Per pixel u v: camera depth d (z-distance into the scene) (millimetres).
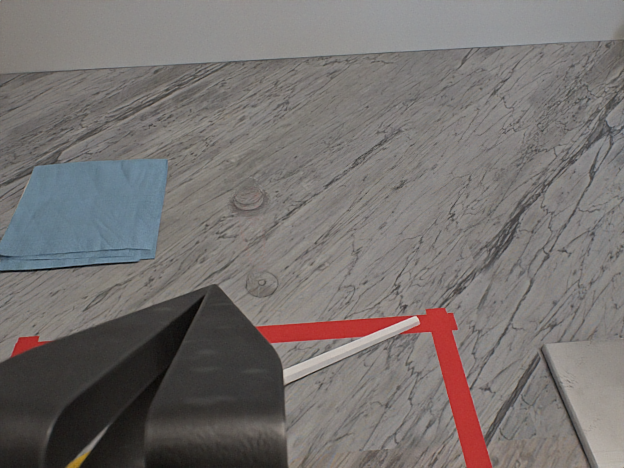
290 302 484
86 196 583
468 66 773
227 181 607
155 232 549
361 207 570
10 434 69
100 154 650
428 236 537
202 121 693
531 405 409
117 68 799
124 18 745
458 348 446
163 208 578
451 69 769
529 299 479
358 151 639
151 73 785
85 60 788
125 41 770
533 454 383
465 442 390
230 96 734
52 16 736
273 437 68
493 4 763
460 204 569
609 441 379
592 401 400
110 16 741
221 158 637
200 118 699
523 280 494
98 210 566
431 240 533
